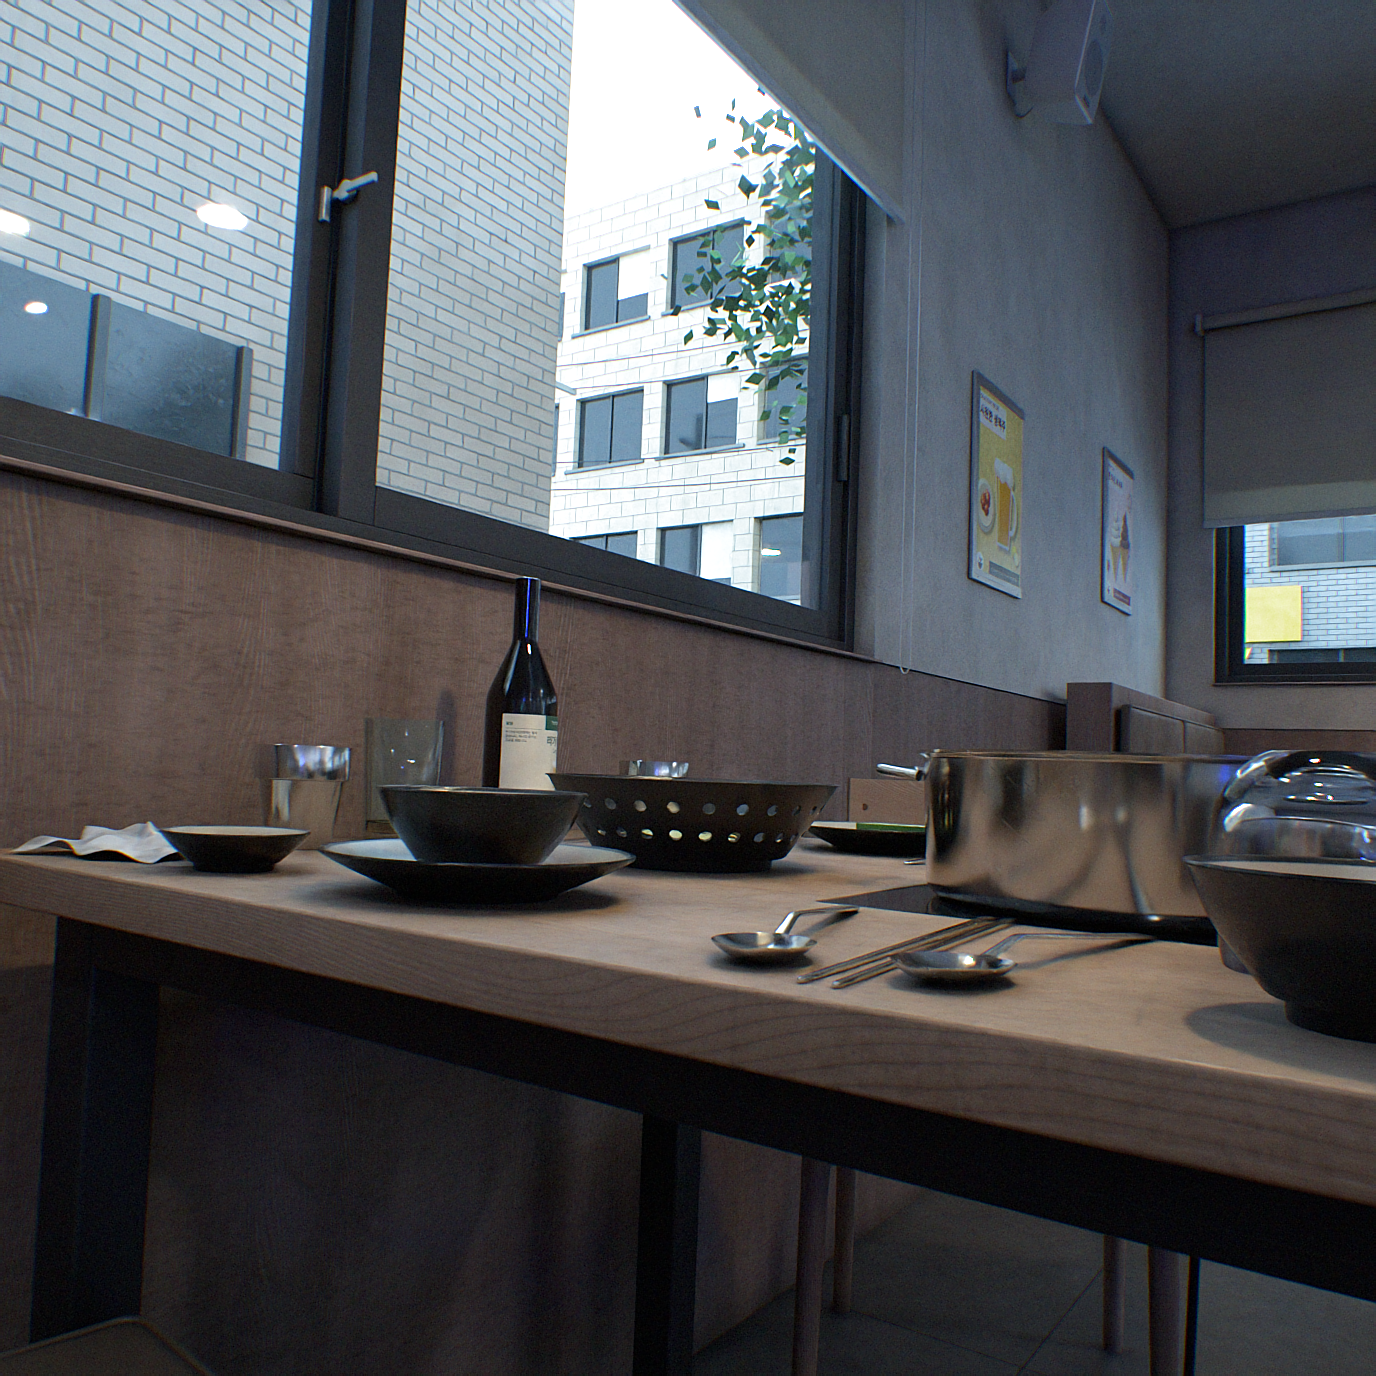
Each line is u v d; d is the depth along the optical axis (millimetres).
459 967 460
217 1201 960
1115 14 2880
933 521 2235
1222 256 3890
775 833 794
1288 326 3741
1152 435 3762
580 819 819
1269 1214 326
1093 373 3183
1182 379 3937
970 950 484
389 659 1118
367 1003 557
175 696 933
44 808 846
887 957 457
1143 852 561
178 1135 931
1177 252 3978
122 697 896
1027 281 2719
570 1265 1333
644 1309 1236
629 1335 1424
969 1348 1583
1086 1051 316
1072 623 2997
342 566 1072
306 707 1038
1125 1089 309
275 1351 1004
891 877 818
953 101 2341
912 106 2169
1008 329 2604
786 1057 371
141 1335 676
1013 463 2601
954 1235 1978
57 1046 726
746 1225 1653
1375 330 3591
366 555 1095
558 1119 1317
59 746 855
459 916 525
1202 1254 335
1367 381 3592
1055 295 2900
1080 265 3089
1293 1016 354
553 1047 486
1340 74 3075
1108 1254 1578
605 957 431
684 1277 1238
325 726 1055
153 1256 912
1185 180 3663
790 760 1765
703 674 1569
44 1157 726
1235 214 3865
